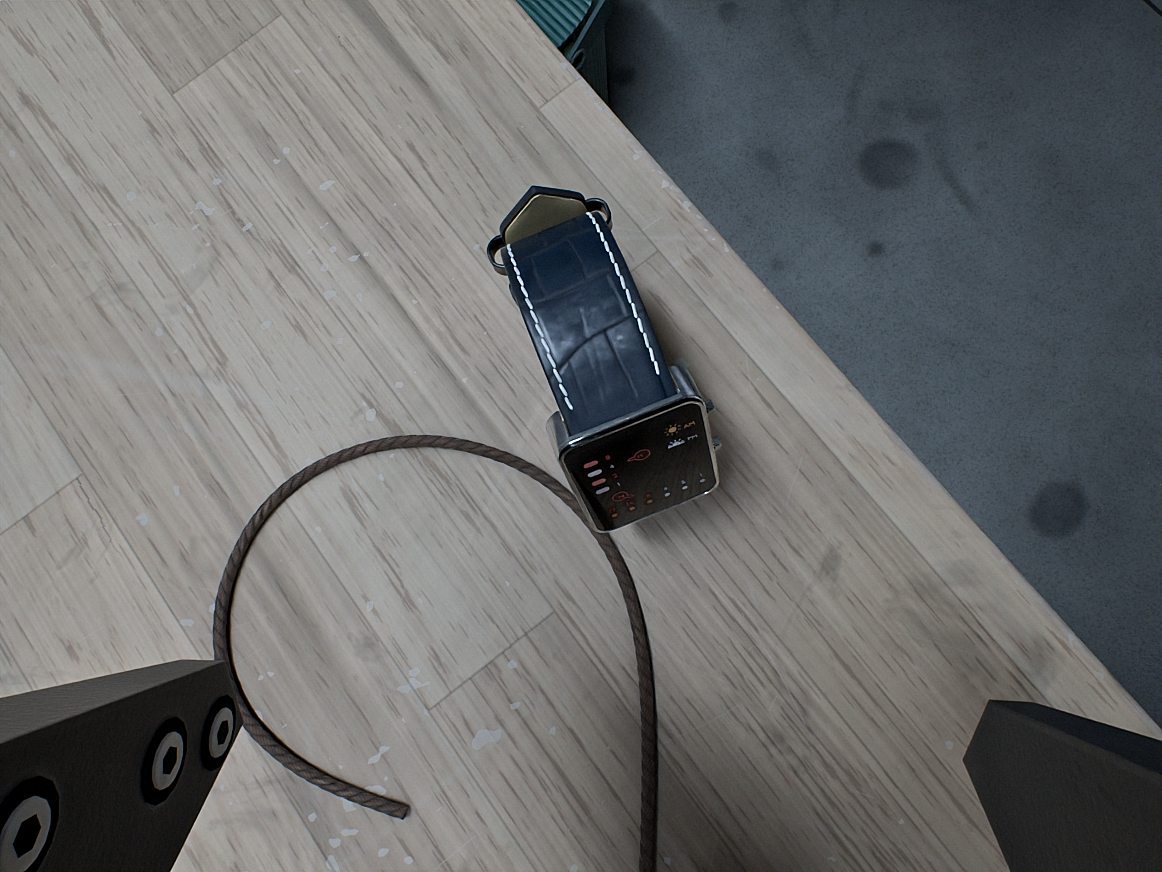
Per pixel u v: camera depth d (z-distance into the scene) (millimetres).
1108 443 1092
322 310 253
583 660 228
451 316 249
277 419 248
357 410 247
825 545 228
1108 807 73
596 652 228
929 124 1191
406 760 228
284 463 246
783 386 236
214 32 274
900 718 218
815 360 237
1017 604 221
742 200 1197
